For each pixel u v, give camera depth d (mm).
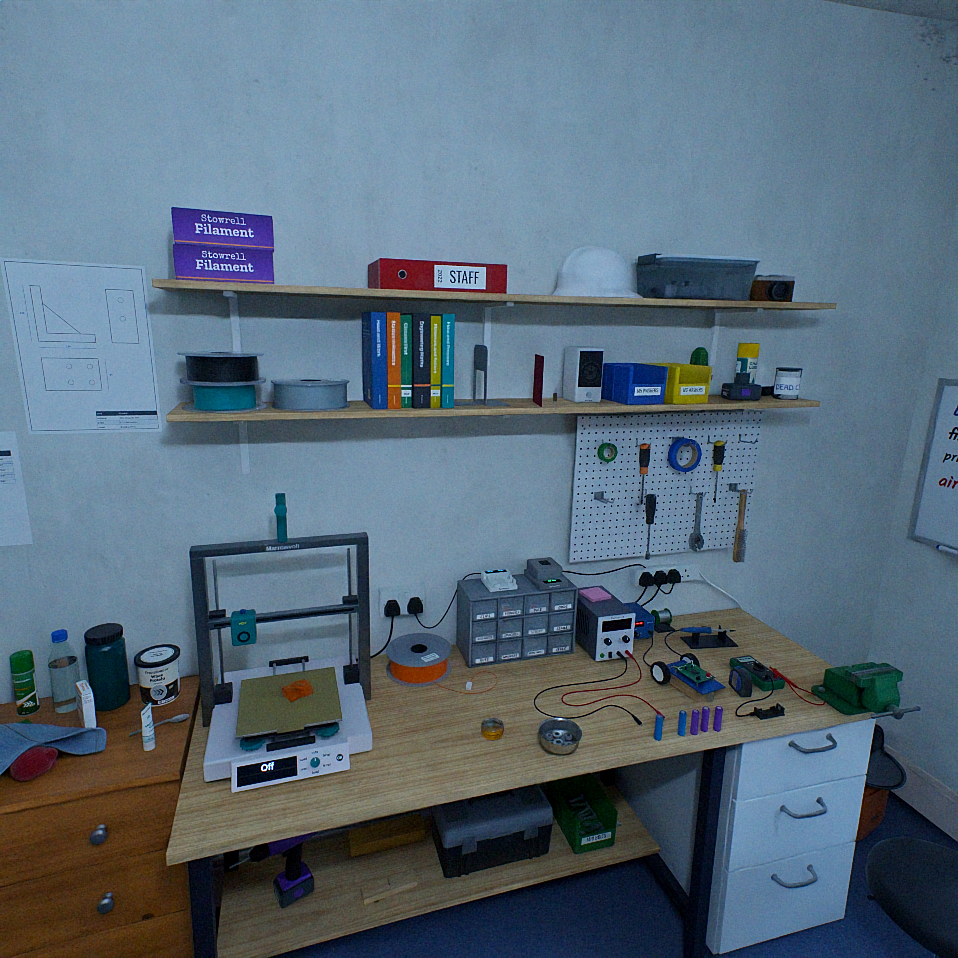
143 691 1694
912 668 2529
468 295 1600
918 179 2222
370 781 1467
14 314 1541
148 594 1781
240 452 1764
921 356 2413
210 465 1749
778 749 1766
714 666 1994
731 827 1791
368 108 1662
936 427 2375
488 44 1714
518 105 1772
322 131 1643
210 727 1560
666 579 2239
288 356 1743
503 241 1845
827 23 1989
